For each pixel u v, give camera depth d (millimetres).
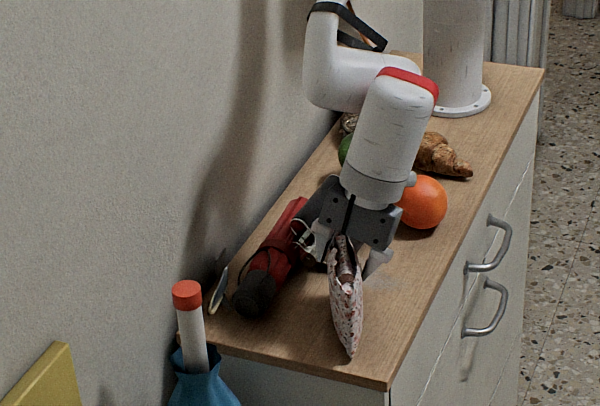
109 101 1192
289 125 1678
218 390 1302
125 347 1321
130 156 1253
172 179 1357
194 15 1336
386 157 1263
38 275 1124
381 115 1246
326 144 1767
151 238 1334
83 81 1138
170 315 1417
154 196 1322
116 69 1194
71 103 1125
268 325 1408
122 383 1330
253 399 1426
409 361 1411
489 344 1925
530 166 1997
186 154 1380
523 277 2143
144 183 1294
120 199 1249
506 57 3340
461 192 1634
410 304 1428
